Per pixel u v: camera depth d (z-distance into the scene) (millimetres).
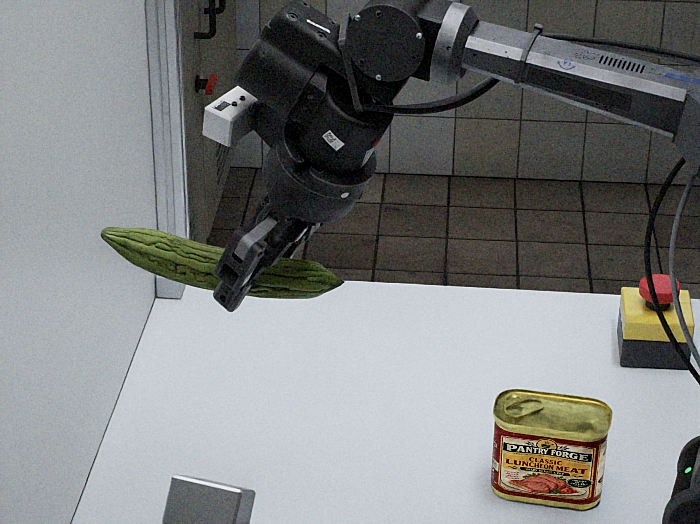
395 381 1637
